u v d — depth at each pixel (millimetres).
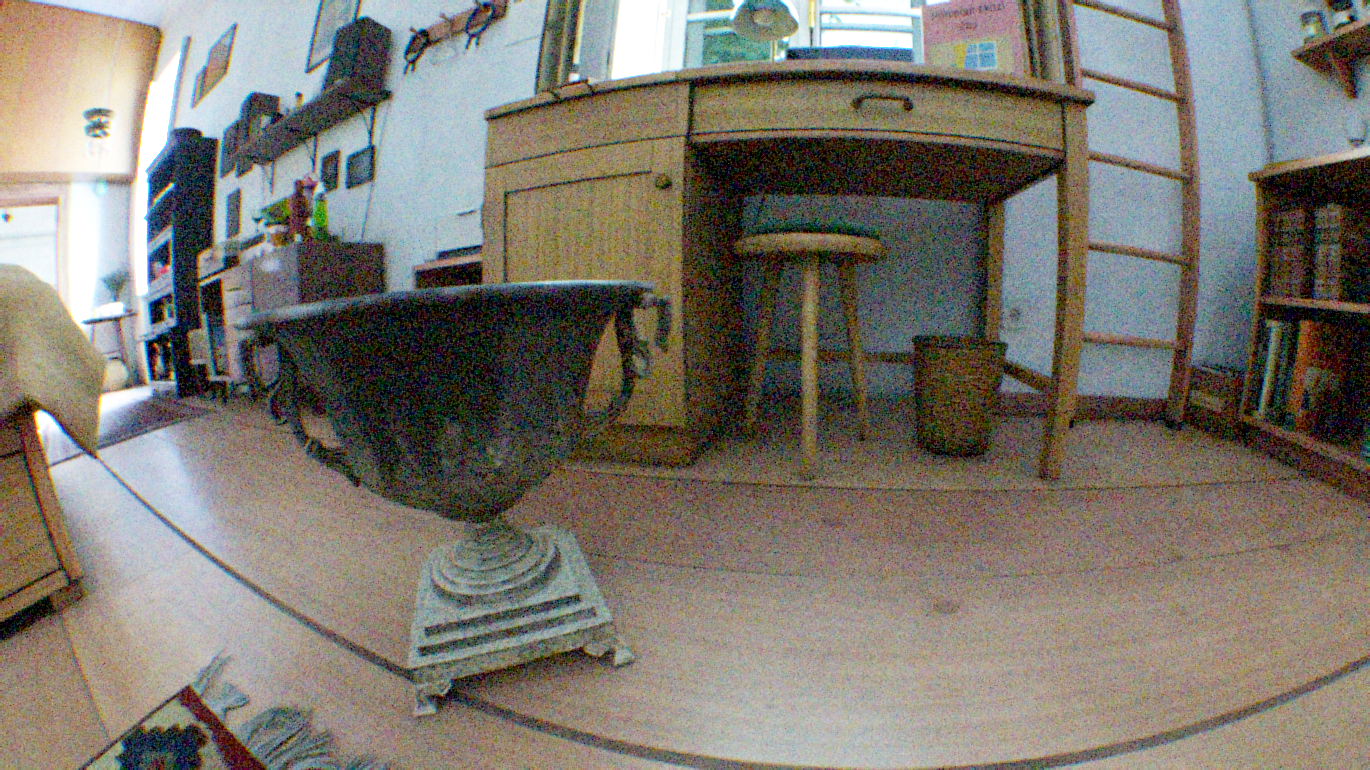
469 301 214
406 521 584
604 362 831
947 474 878
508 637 334
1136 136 1091
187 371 1346
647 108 713
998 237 1159
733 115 723
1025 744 289
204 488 519
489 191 762
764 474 875
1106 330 1244
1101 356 1264
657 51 1326
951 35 800
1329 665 256
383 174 1284
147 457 569
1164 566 508
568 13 991
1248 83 969
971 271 1413
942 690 361
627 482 814
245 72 1157
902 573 554
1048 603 471
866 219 1403
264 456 741
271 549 419
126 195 1356
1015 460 949
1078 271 733
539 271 800
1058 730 296
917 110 698
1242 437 1042
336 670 278
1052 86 638
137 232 1429
